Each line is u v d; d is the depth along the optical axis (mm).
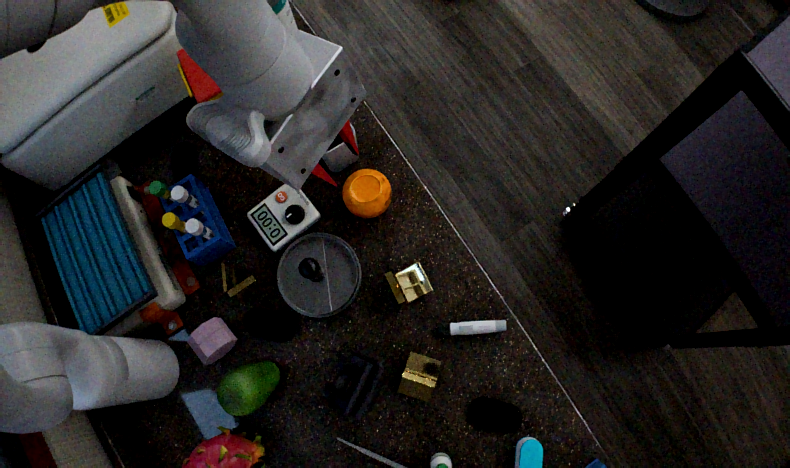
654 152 936
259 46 318
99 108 611
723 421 1456
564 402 646
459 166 1677
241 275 695
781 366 1488
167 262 680
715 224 933
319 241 687
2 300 541
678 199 958
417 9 1829
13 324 370
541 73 1756
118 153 724
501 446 635
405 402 652
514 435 638
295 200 695
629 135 1696
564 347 1535
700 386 1488
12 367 350
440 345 668
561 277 1586
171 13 586
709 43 1793
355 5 1840
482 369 660
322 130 455
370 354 609
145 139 748
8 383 285
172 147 743
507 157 1682
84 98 578
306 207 692
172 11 588
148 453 637
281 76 353
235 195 722
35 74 557
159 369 604
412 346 669
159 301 630
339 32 1811
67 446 514
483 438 639
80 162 675
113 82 589
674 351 1519
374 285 688
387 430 644
